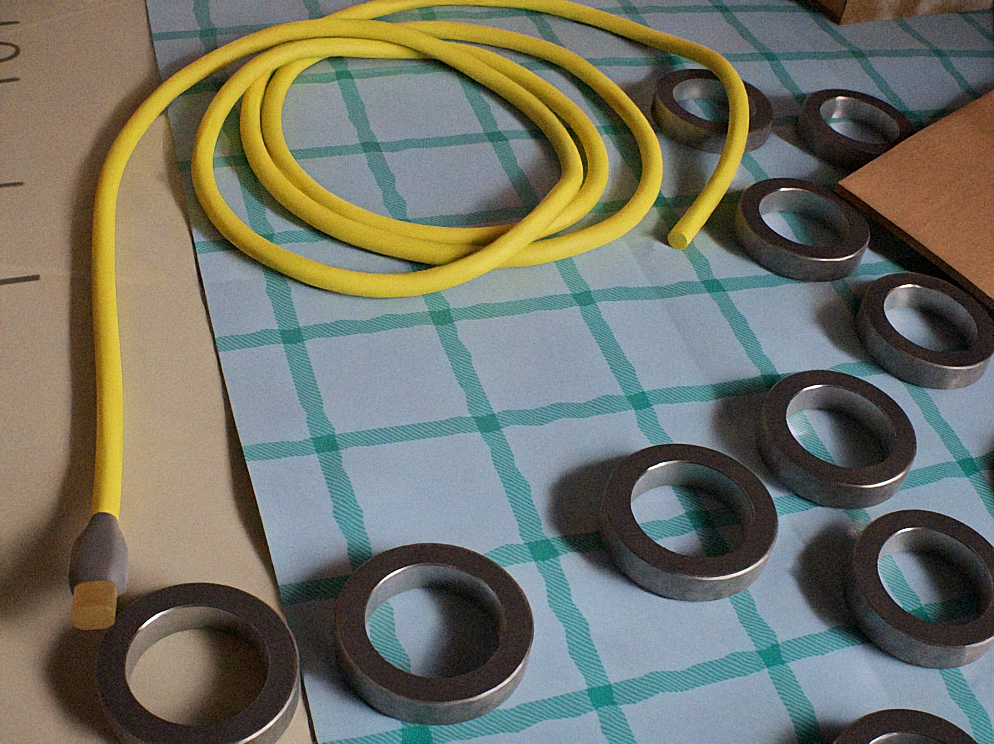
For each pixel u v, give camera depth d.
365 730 0.310
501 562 0.352
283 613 0.333
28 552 0.336
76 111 0.488
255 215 0.450
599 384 0.407
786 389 0.400
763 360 0.425
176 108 0.492
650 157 0.491
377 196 0.466
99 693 0.296
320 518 0.354
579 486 0.375
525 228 0.435
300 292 0.423
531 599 0.345
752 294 0.451
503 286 0.437
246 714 0.297
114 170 0.450
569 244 0.445
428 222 0.458
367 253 0.441
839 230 0.480
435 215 0.462
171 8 0.552
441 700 0.306
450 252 0.435
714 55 0.535
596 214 0.473
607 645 0.337
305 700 0.315
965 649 0.334
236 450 0.372
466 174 0.482
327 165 0.477
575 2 0.595
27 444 0.363
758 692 0.330
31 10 0.543
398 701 0.307
